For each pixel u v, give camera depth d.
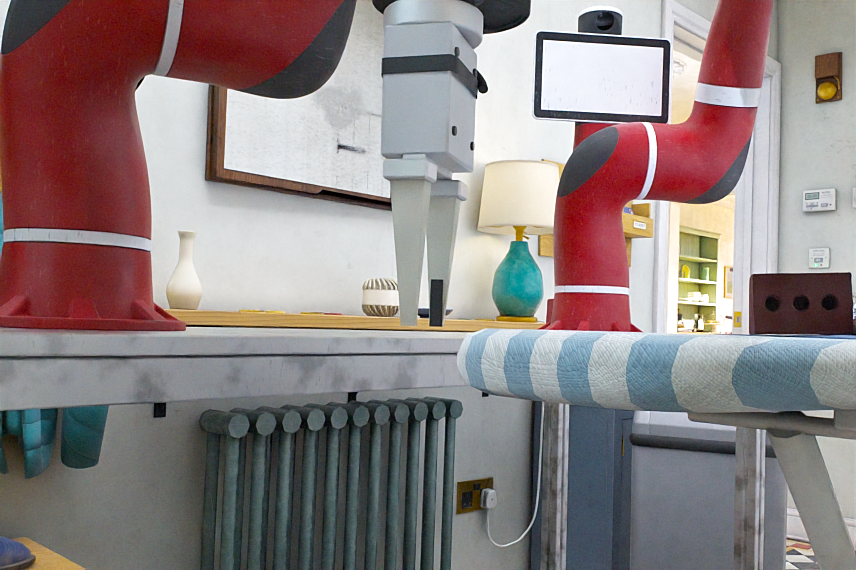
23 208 0.796
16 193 0.798
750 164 3.817
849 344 0.320
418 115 0.514
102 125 0.806
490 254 2.428
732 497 1.984
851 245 3.586
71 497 1.577
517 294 2.253
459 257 2.334
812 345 0.308
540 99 1.540
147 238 0.862
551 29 2.638
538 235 2.590
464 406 2.346
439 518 2.273
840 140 3.640
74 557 1.580
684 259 10.237
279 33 0.818
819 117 3.707
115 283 0.813
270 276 1.889
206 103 1.780
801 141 3.756
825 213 3.668
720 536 1.989
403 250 0.508
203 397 0.700
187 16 0.775
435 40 0.514
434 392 2.261
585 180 1.465
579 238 1.499
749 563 1.538
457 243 2.328
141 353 0.658
